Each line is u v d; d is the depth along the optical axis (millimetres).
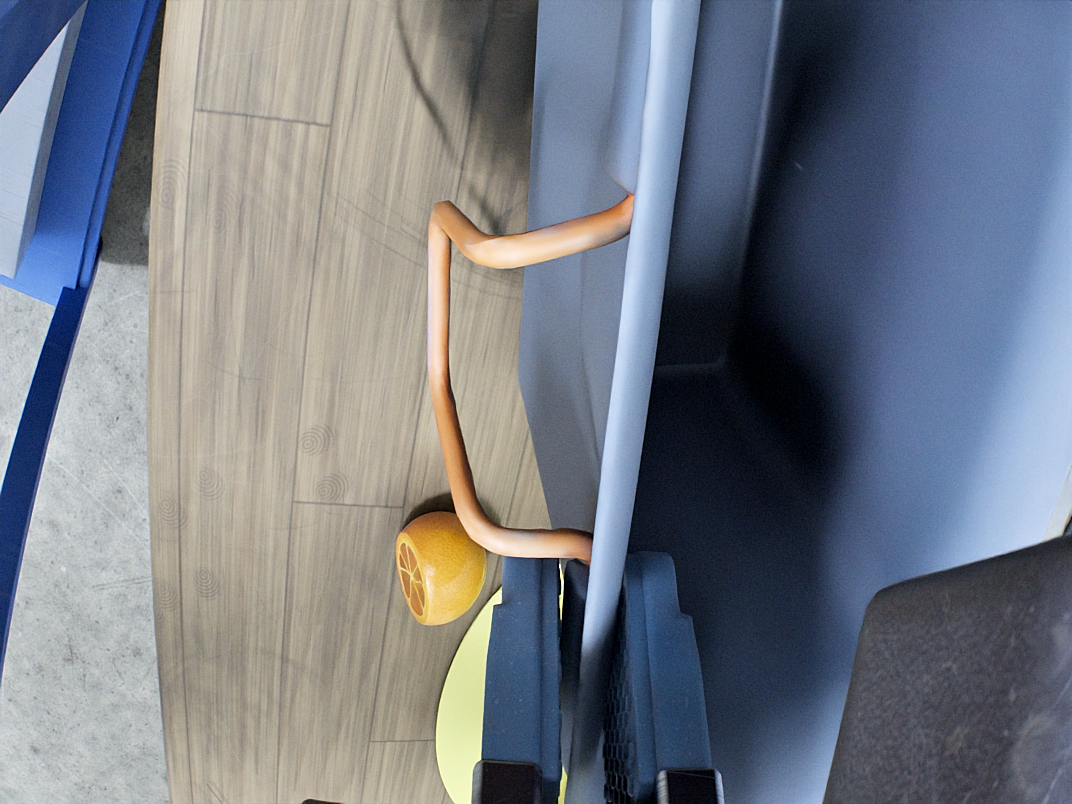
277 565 301
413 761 375
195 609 299
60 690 1454
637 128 120
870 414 233
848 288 238
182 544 285
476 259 130
